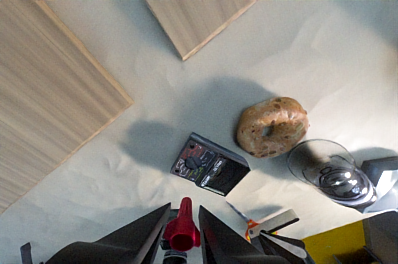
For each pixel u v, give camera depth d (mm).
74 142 158
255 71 139
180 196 231
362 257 2372
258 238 253
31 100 134
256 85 146
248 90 148
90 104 137
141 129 167
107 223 265
